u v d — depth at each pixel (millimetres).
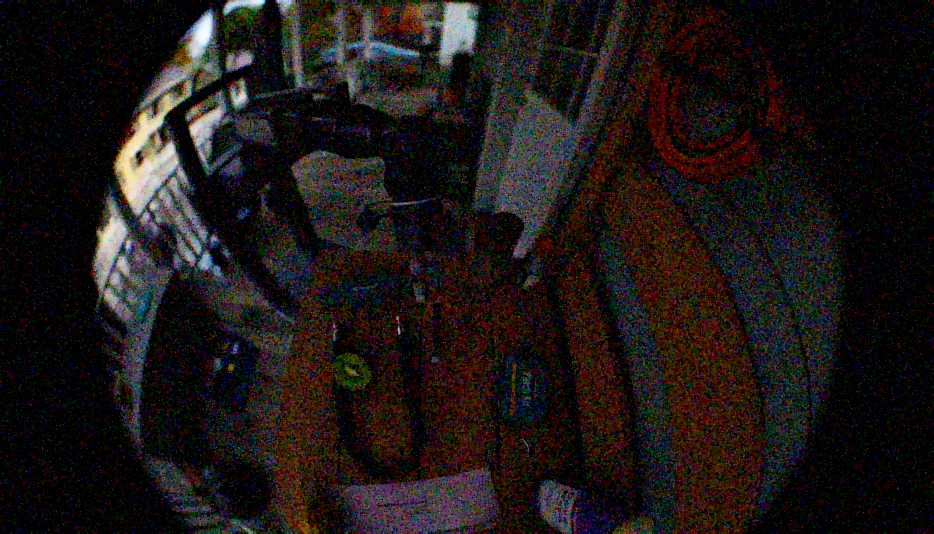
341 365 291
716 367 119
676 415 150
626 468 194
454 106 2247
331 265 427
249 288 1204
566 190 461
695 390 136
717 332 125
